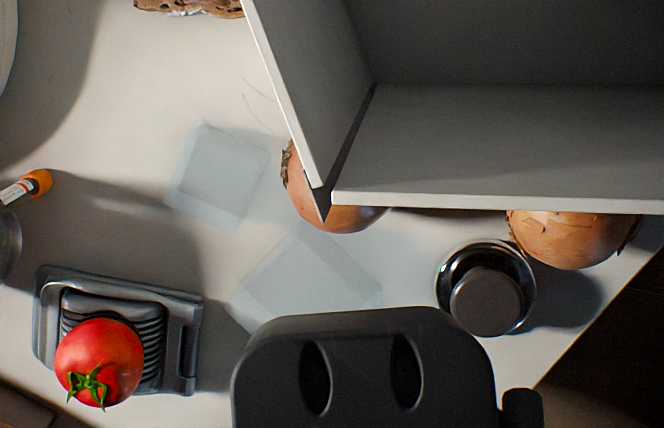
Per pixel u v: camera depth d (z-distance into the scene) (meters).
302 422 0.145
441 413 0.144
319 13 0.387
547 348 0.533
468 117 0.398
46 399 0.609
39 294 0.581
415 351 0.145
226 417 0.587
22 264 0.584
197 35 0.521
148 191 0.554
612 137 0.350
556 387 1.281
